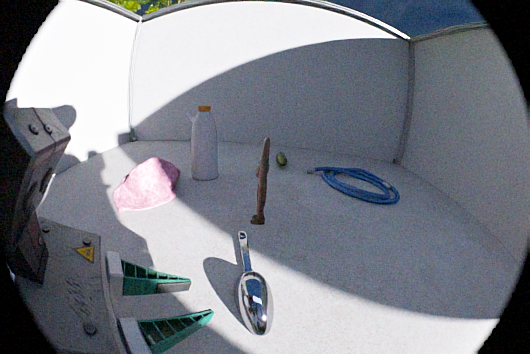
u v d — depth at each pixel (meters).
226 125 0.871
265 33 0.651
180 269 0.177
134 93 0.769
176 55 0.690
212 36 0.654
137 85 0.748
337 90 0.767
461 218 0.292
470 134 0.316
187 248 0.213
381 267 0.193
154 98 0.794
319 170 0.538
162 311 0.117
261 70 0.744
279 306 0.149
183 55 0.694
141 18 0.512
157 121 0.856
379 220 0.311
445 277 0.134
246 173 0.498
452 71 0.323
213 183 0.418
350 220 0.311
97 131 0.571
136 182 0.292
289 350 0.099
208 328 0.114
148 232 0.224
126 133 0.829
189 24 0.605
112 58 0.493
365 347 0.088
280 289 0.171
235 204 0.339
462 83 0.287
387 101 0.758
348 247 0.240
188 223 0.265
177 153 0.646
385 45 0.603
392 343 0.080
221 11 0.580
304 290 0.170
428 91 0.549
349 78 0.731
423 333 0.072
